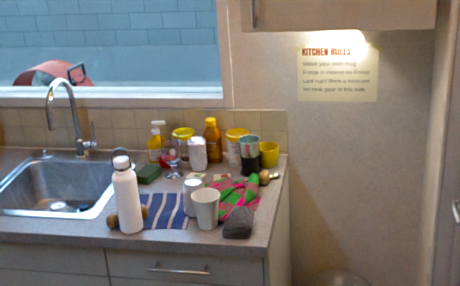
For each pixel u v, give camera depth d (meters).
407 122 2.165
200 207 1.836
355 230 2.406
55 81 2.185
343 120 2.212
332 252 2.473
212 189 1.891
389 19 1.728
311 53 2.126
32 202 2.422
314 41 2.107
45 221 1.997
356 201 2.348
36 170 2.432
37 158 2.444
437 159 1.810
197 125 2.337
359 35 2.065
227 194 2.014
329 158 2.291
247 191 2.001
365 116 2.188
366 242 2.419
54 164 2.417
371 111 2.175
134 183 1.832
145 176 2.168
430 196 2.040
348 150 2.261
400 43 2.049
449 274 1.906
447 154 1.734
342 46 2.093
